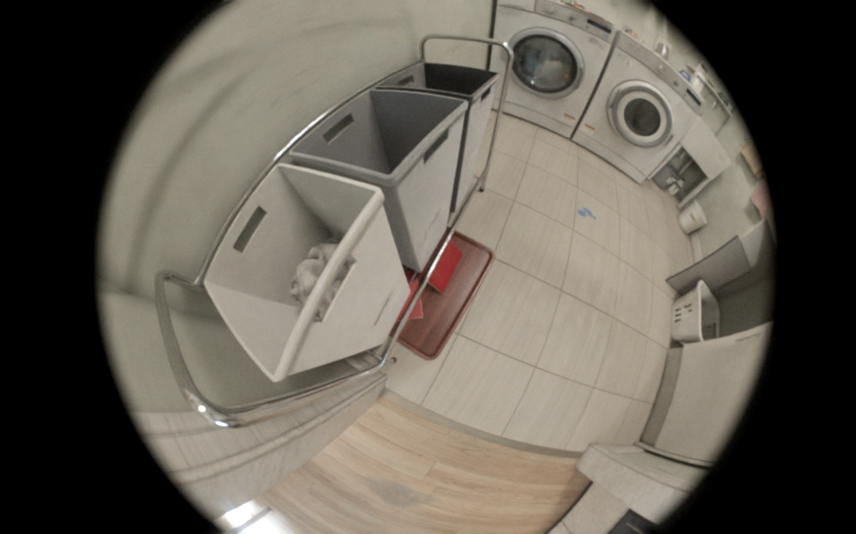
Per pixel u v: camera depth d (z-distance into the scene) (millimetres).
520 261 784
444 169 385
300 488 414
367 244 245
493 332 694
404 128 410
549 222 846
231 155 183
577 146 1077
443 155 338
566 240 813
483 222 848
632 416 491
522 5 348
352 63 276
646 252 782
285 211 315
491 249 784
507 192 905
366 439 558
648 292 704
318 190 279
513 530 323
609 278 743
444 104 314
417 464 521
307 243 405
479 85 430
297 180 278
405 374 651
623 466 243
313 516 333
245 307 234
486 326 703
